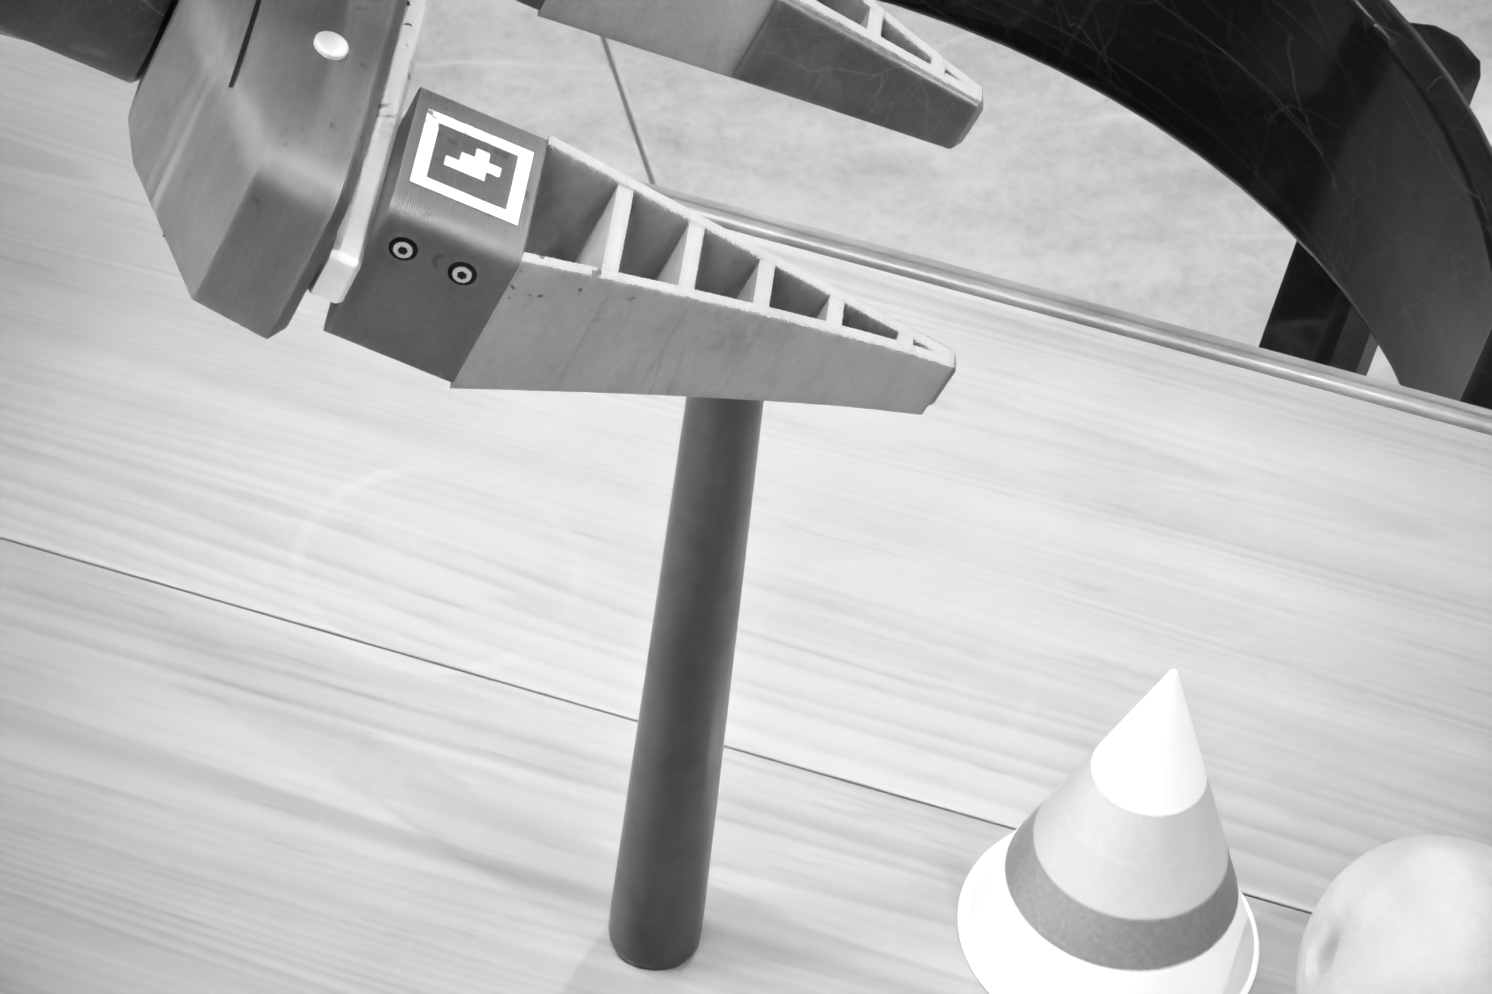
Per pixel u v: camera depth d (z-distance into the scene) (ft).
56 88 3.881
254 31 2.154
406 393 3.639
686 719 3.020
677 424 3.644
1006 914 3.220
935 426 3.674
